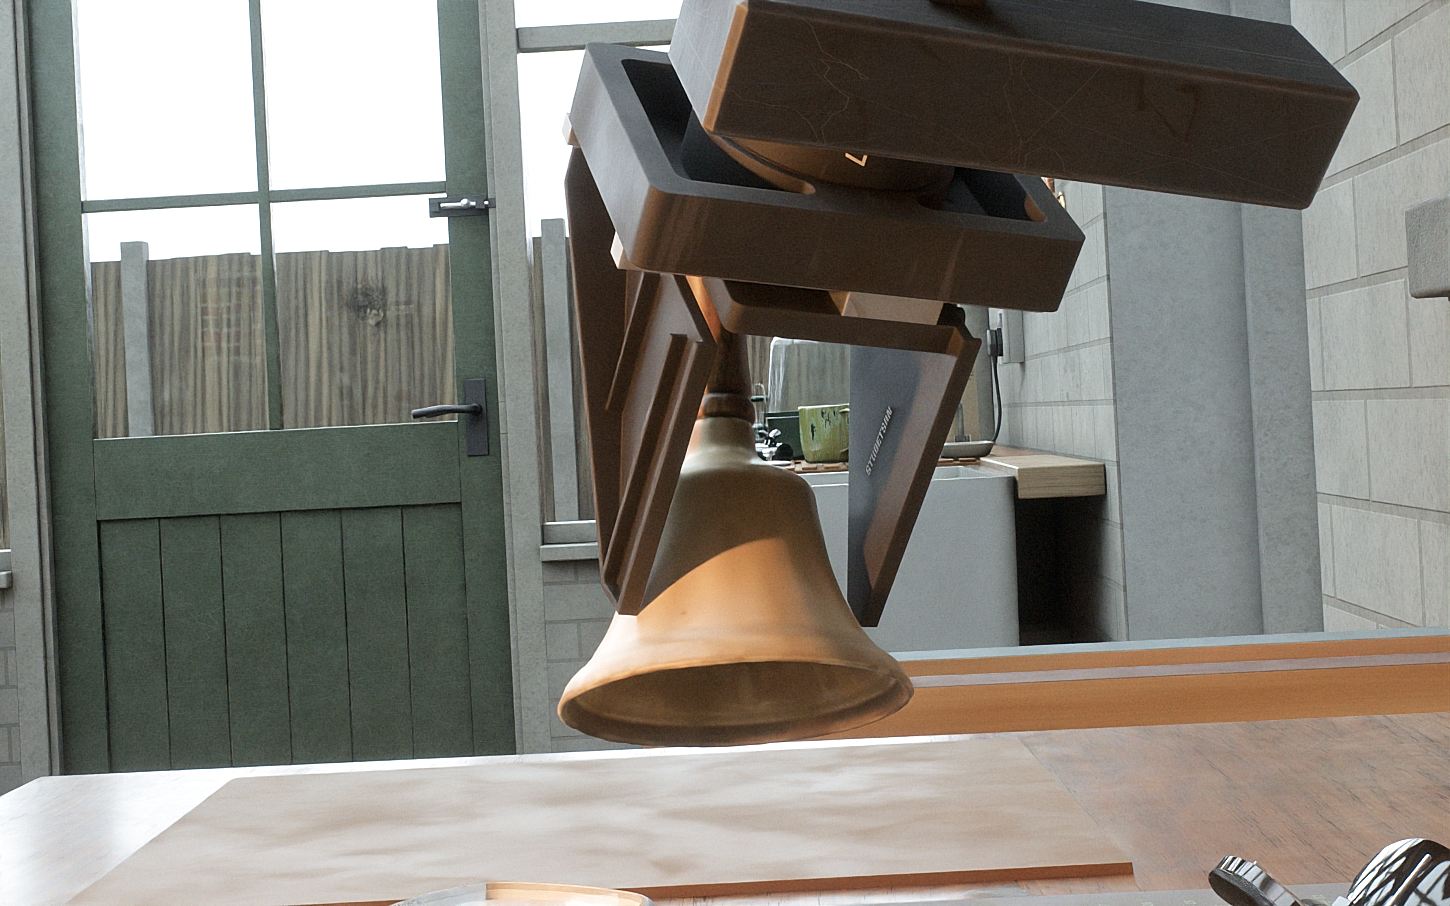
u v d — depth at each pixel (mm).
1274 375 2613
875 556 514
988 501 2746
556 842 634
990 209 507
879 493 514
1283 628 2611
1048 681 964
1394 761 715
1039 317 3386
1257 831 613
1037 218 485
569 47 4311
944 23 381
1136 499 2648
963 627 2749
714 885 567
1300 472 2611
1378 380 1444
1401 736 764
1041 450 3453
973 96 387
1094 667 1067
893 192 472
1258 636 1095
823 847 607
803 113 381
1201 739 780
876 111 384
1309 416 2611
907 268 467
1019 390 3742
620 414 512
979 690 965
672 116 508
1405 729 779
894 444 509
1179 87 396
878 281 468
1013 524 2764
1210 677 961
